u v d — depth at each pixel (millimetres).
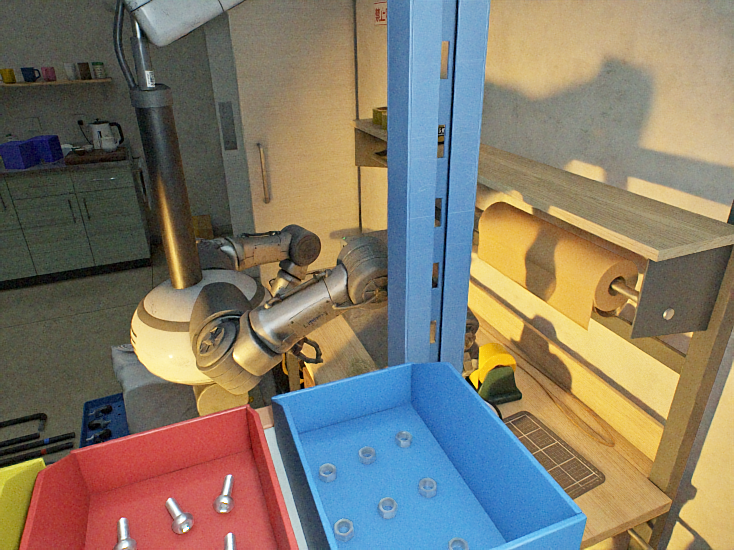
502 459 251
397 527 272
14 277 3567
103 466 289
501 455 251
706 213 905
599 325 1196
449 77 319
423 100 288
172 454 304
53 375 2698
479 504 284
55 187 3441
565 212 857
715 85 852
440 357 375
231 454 321
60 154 3597
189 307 816
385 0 1927
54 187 3439
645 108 982
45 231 3525
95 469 288
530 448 1111
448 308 357
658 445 999
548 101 1223
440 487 295
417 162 302
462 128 305
